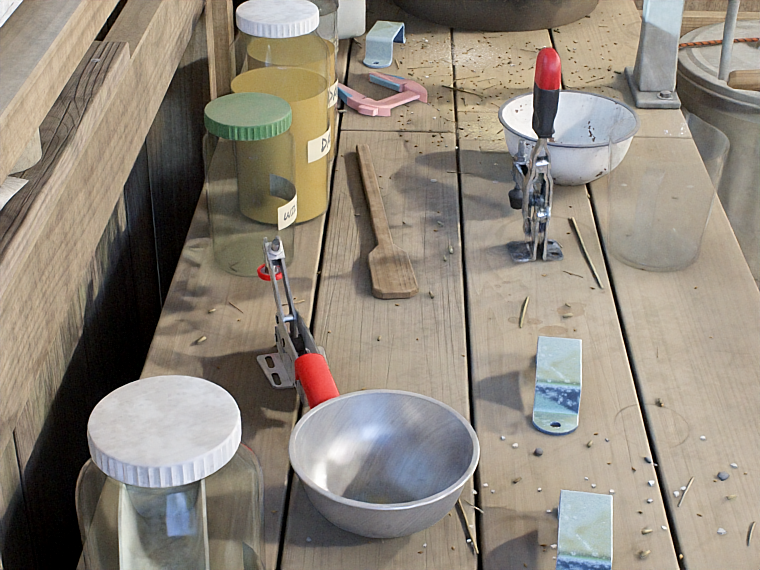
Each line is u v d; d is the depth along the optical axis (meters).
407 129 1.676
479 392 1.173
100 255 1.420
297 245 1.405
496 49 1.934
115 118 1.082
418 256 1.388
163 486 0.713
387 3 2.110
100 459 0.722
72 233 0.952
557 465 1.084
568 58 1.904
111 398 0.757
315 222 1.452
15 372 0.821
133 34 1.198
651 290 1.332
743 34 2.571
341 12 1.932
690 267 1.375
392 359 1.217
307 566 0.975
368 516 0.950
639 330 1.266
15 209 0.853
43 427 1.207
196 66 1.587
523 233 1.436
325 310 1.291
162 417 0.742
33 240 0.857
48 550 1.236
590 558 0.938
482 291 1.326
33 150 0.906
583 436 1.118
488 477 1.069
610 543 0.948
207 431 0.731
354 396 1.056
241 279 1.341
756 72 1.774
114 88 1.078
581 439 1.115
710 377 1.198
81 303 1.342
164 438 0.725
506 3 1.960
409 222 1.455
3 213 0.848
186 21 1.413
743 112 2.385
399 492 1.044
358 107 1.712
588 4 2.041
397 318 1.280
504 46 1.945
